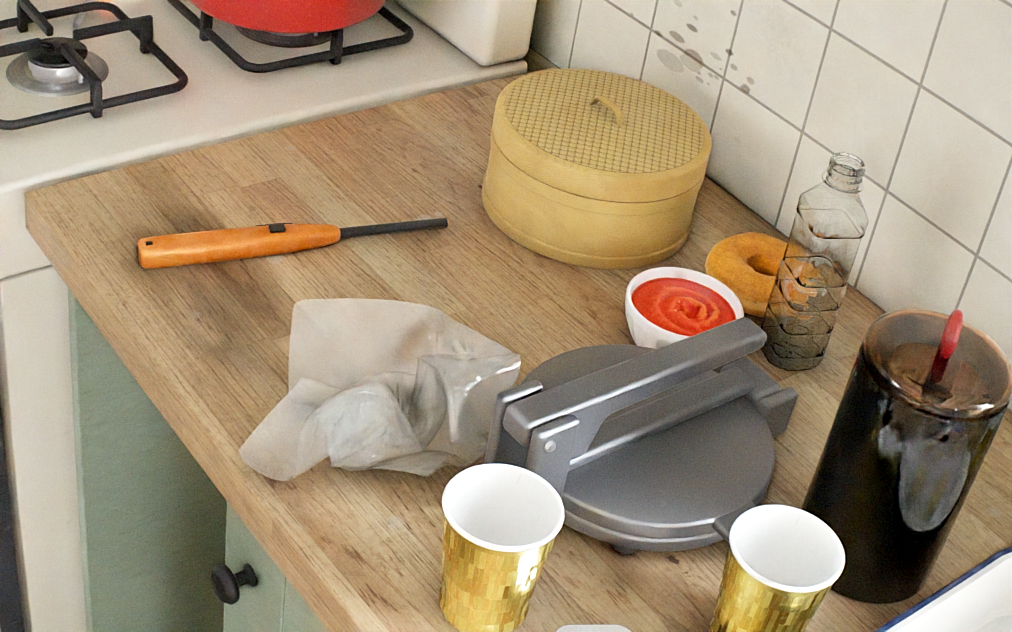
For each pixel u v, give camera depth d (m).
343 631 0.981
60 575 1.630
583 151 1.290
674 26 1.459
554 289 1.292
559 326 1.250
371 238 1.316
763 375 1.147
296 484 1.057
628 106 1.362
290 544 1.013
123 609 1.677
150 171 1.355
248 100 1.476
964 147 1.209
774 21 1.348
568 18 1.589
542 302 1.274
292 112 1.470
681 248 1.372
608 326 1.259
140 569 1.656
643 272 1.256
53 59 1.445
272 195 1.350
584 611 0.996
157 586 1.691
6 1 1.590
